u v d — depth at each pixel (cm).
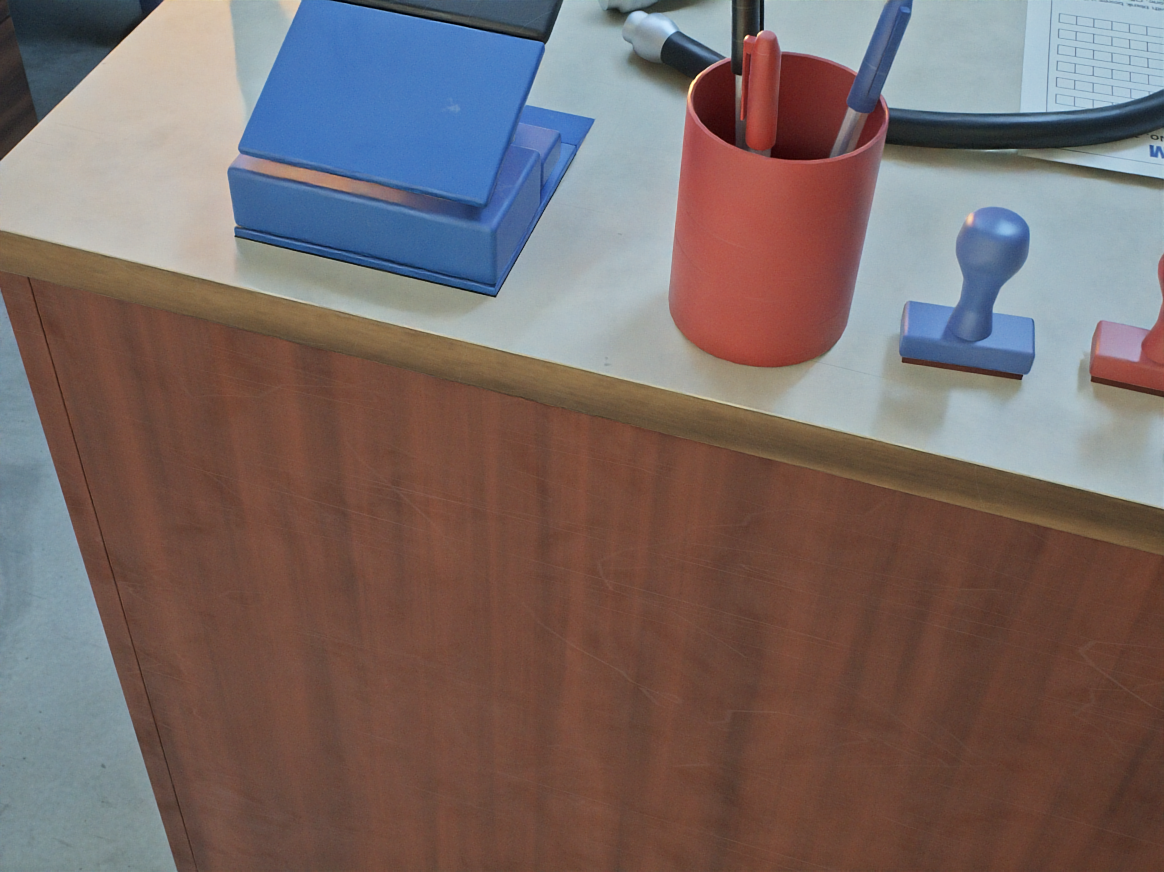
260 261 65.7
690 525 67.3
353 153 63.0
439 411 67.3
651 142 72.8
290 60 65.1
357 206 63.4
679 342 62.8
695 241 59.3
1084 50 79.7
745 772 78.8
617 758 81.6
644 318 63.8
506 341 62.6
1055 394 61.3
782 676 72.5
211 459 74.8
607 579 71.6
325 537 76.2
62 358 73.0
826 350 62.4
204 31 78.5
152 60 76.4
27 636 159.6
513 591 74.5
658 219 68.6
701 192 57.6
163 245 66.2
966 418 60.2
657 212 68.9
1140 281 66.5
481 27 64.8
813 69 60.0
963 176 71.6
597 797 84.8
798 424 59.9
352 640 81.7
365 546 75.7
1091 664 65.4
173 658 88.8
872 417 60.1
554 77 76.5
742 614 70.3
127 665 91.0
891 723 72.4
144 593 85.0
